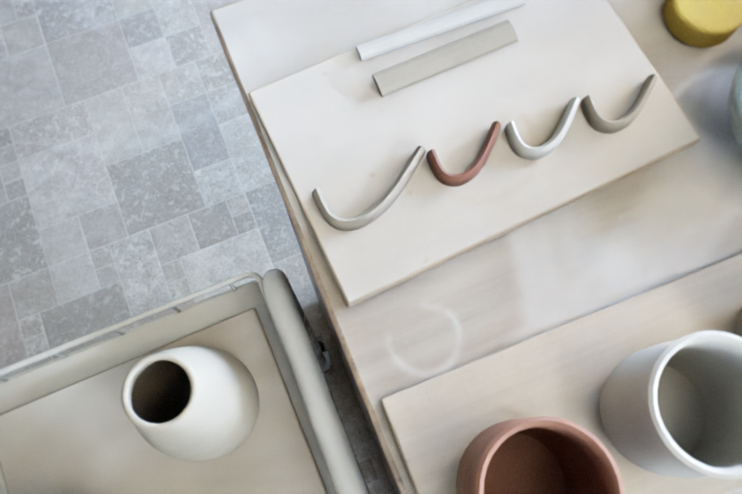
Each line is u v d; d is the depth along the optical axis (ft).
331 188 1.737
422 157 1.742
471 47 1.821
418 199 1.729
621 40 1.861
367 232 1.704
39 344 4.458
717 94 1.858
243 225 4.693
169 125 4.909
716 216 1.757
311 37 1.908
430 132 1.782
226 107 4.950
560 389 1.594
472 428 1.568
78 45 5.097
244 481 2.002
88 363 2.139
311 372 1.899
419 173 1.749
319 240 1.698
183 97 4.973
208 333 2.127
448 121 1.791
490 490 1.508
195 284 4.574
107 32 5.129
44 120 4.920
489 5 1.859
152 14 5.174
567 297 1.696
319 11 1.933
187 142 4.871
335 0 1.943
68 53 5.078
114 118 4.925
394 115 1.796
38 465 2.014
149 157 4.838
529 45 1.856
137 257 4.627
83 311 4.521
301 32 1.913
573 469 1.468
